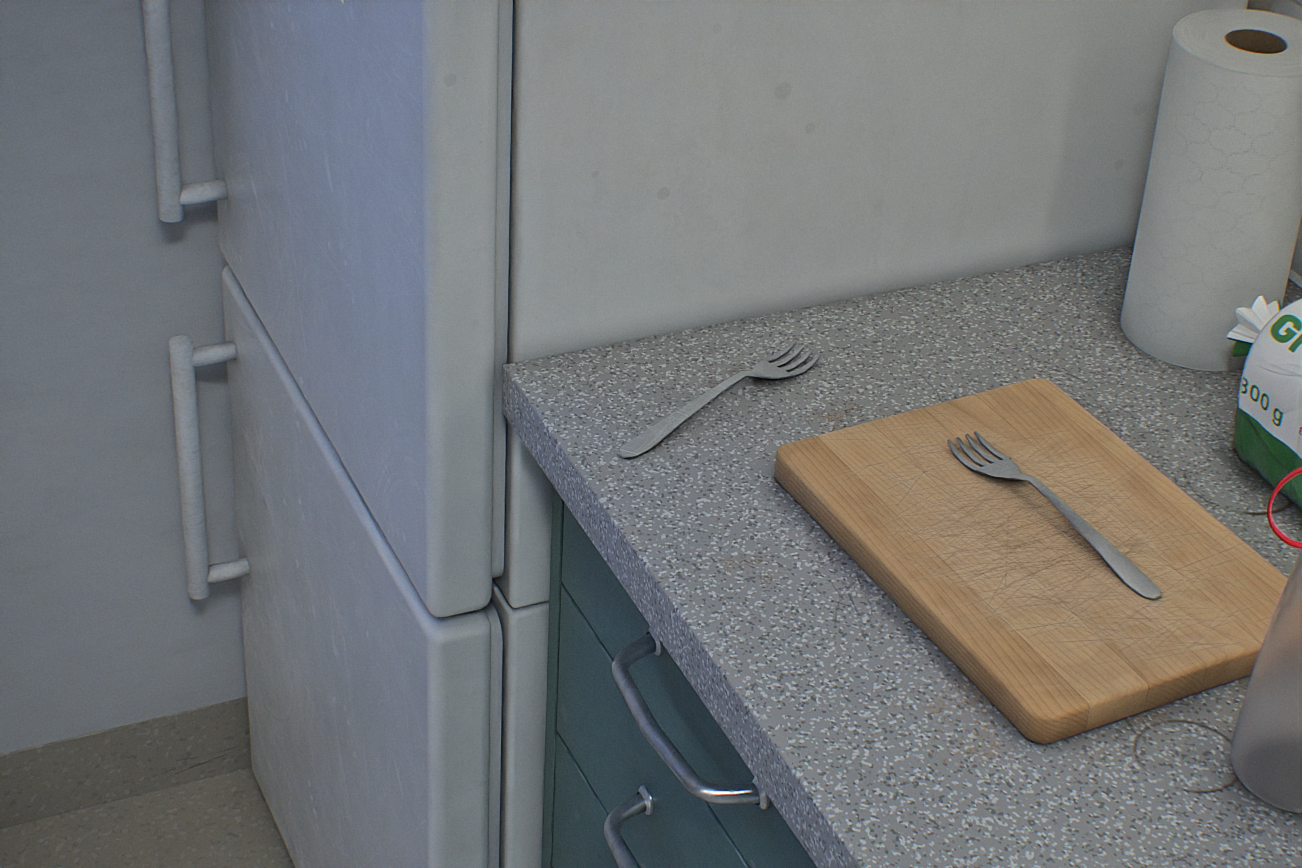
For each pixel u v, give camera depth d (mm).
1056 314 1729
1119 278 1779
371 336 1748
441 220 1564
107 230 2196
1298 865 1254
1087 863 1247
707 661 1384
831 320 1706
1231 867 1250
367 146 1661
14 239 2162
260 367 2120
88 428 2301
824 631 1402
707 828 1550
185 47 2131
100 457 2325
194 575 2318
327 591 2043
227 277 2188
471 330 1620
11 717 2448
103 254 2208
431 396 1642
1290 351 1497
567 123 1563
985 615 1387
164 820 2540
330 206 1786
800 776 1294
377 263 1695
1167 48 1745
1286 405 1499
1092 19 1701
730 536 1478
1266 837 1271
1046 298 1748
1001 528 1461
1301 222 1769
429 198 1556
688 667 1414
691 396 1612
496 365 1660
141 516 2382
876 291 1754
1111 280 1775
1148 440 1593
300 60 1786
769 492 1520
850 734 1325
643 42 1554
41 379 2251
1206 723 1348
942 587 1408
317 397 1941
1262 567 1440
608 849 1750
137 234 2211
